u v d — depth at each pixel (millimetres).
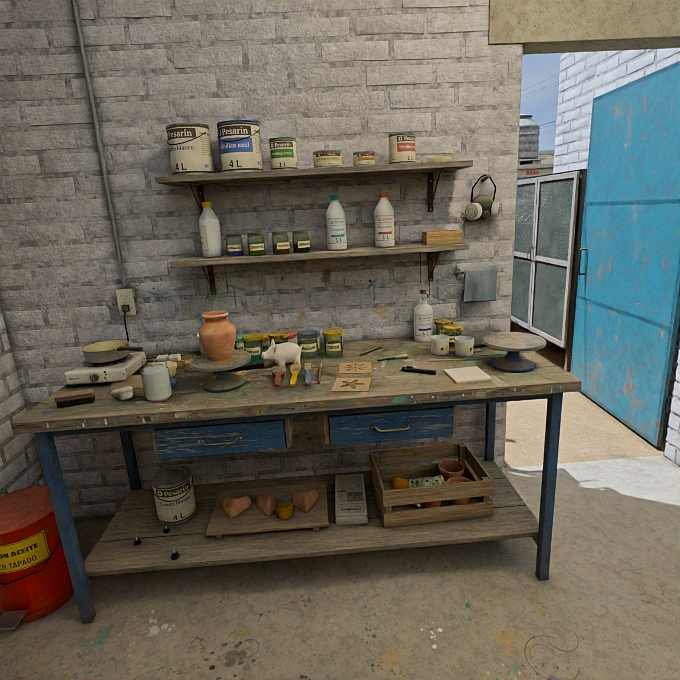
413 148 1867
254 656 1583
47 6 1786
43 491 1878
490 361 1808
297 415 1584
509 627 1637
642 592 1750
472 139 2006
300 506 1983
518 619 1666
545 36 1912
